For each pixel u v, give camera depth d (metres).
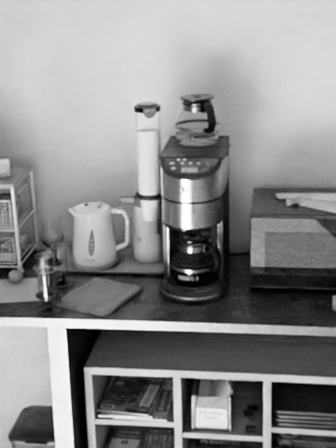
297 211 2.678
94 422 2.798
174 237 2.771
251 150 2.963
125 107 2.971
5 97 3.016
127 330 2.978
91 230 2.885
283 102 2.895
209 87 2.910
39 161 3.078
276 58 2.850
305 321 2.511
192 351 2.815
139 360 2.766
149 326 2.544
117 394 2.901
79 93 2.976
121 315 2.585
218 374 2.680
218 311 2.593
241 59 2.865
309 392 2.834
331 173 2.954
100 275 2.900
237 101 2.913
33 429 3.036
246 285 2.781
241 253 3.049
